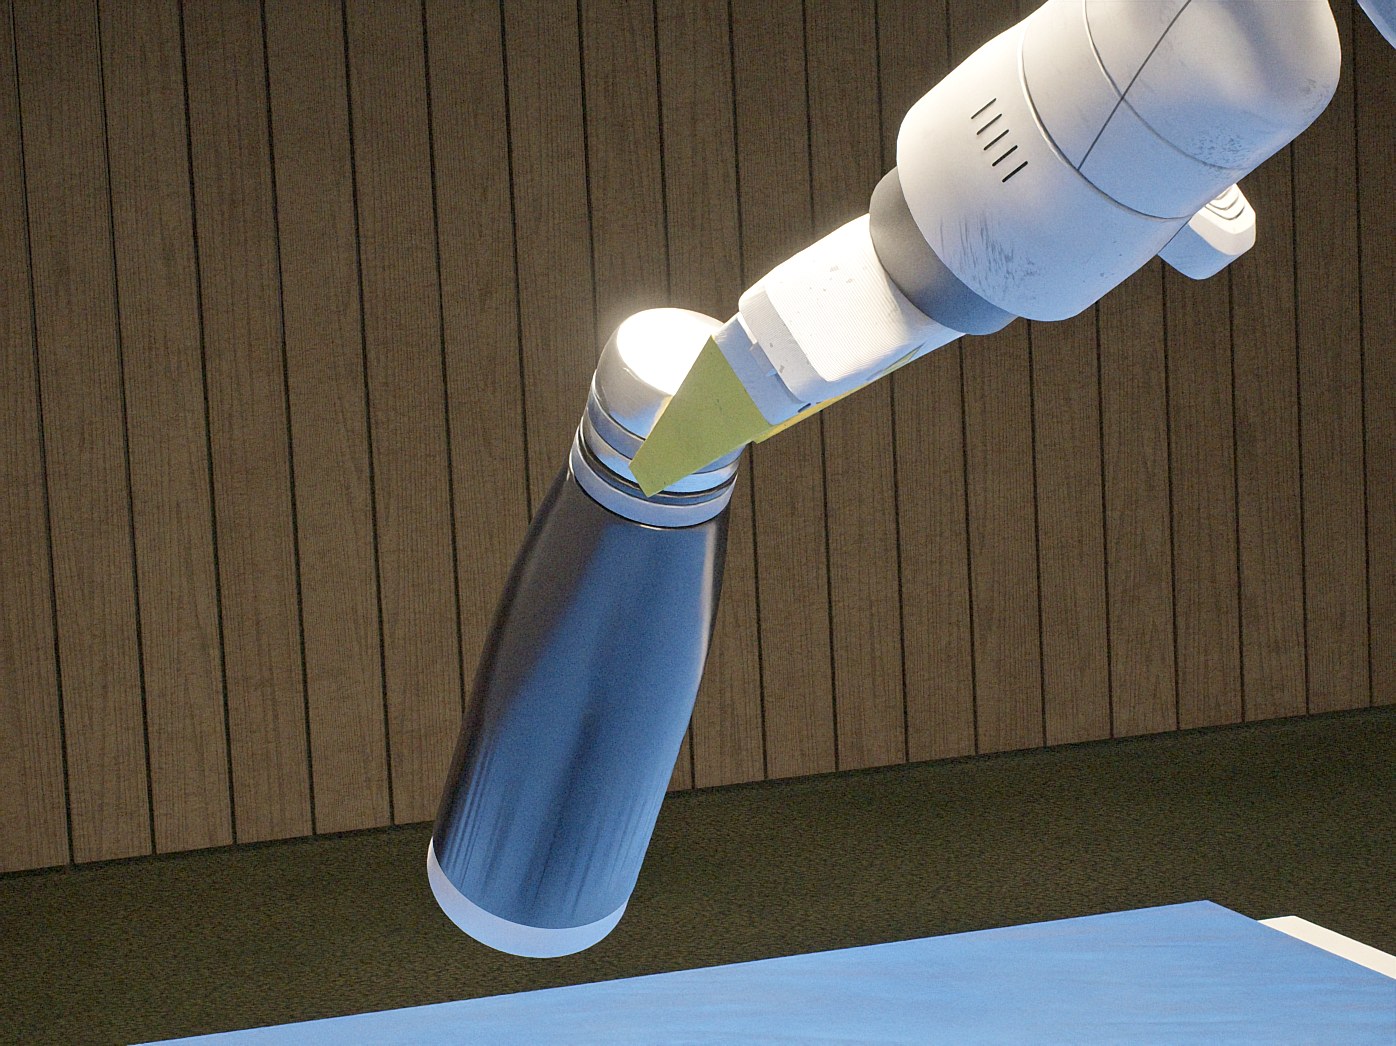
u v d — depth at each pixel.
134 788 6.174
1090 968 1.965
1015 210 0.944
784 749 6.605
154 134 6.077
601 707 1.132
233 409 6.172
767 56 6.461
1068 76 0.922
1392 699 7.064
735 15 6.432
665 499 1.089
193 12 6.080
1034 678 6.776
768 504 6.546
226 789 6.232
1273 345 6.891
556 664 1.127
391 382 6.268
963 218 0.954
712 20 6.417
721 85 6.435
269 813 6.264
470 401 6.323
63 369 6.060
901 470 6.635
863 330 0.984
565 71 6.327
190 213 6.112
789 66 6.478
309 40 6.157
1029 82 0.934
